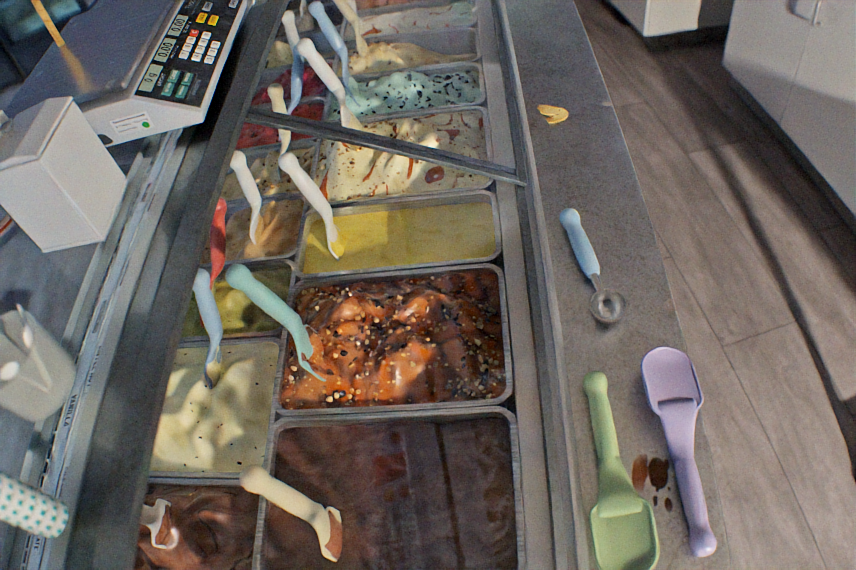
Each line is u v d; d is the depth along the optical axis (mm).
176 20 797
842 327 1670
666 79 2479
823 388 1571
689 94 2401
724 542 587
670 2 2377
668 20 2457
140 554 763
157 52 741
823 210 1942
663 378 682
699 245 1937
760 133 2210
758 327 1725
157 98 692
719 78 2444
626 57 2609
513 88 1081
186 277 588
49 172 545
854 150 1665
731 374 1654
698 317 1782
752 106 2292
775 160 2114
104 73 691
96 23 810
